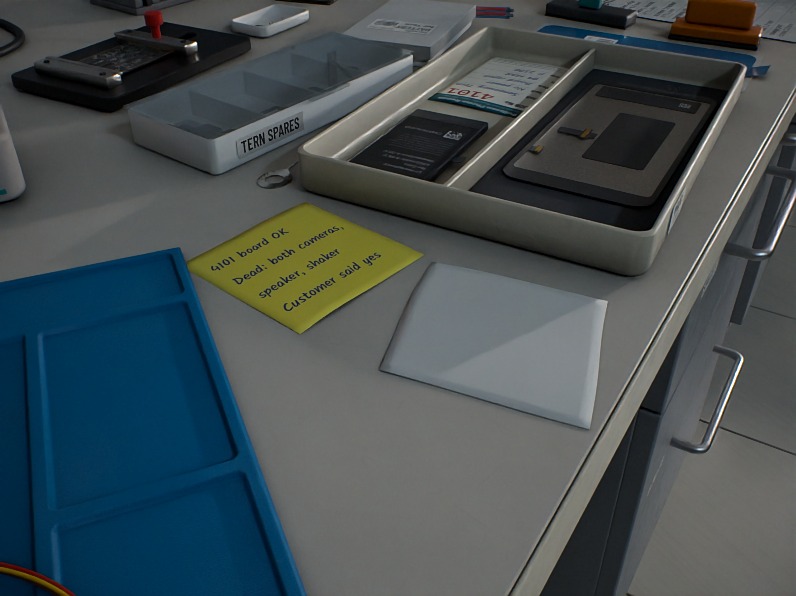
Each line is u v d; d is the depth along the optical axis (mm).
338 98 461
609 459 279
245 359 286
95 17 645
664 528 1183
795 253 1823
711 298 712
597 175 393
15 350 287
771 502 1224
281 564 210
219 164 404
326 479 239
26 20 638
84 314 305
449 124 442
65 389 270
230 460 240
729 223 390
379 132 443
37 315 305
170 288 320
